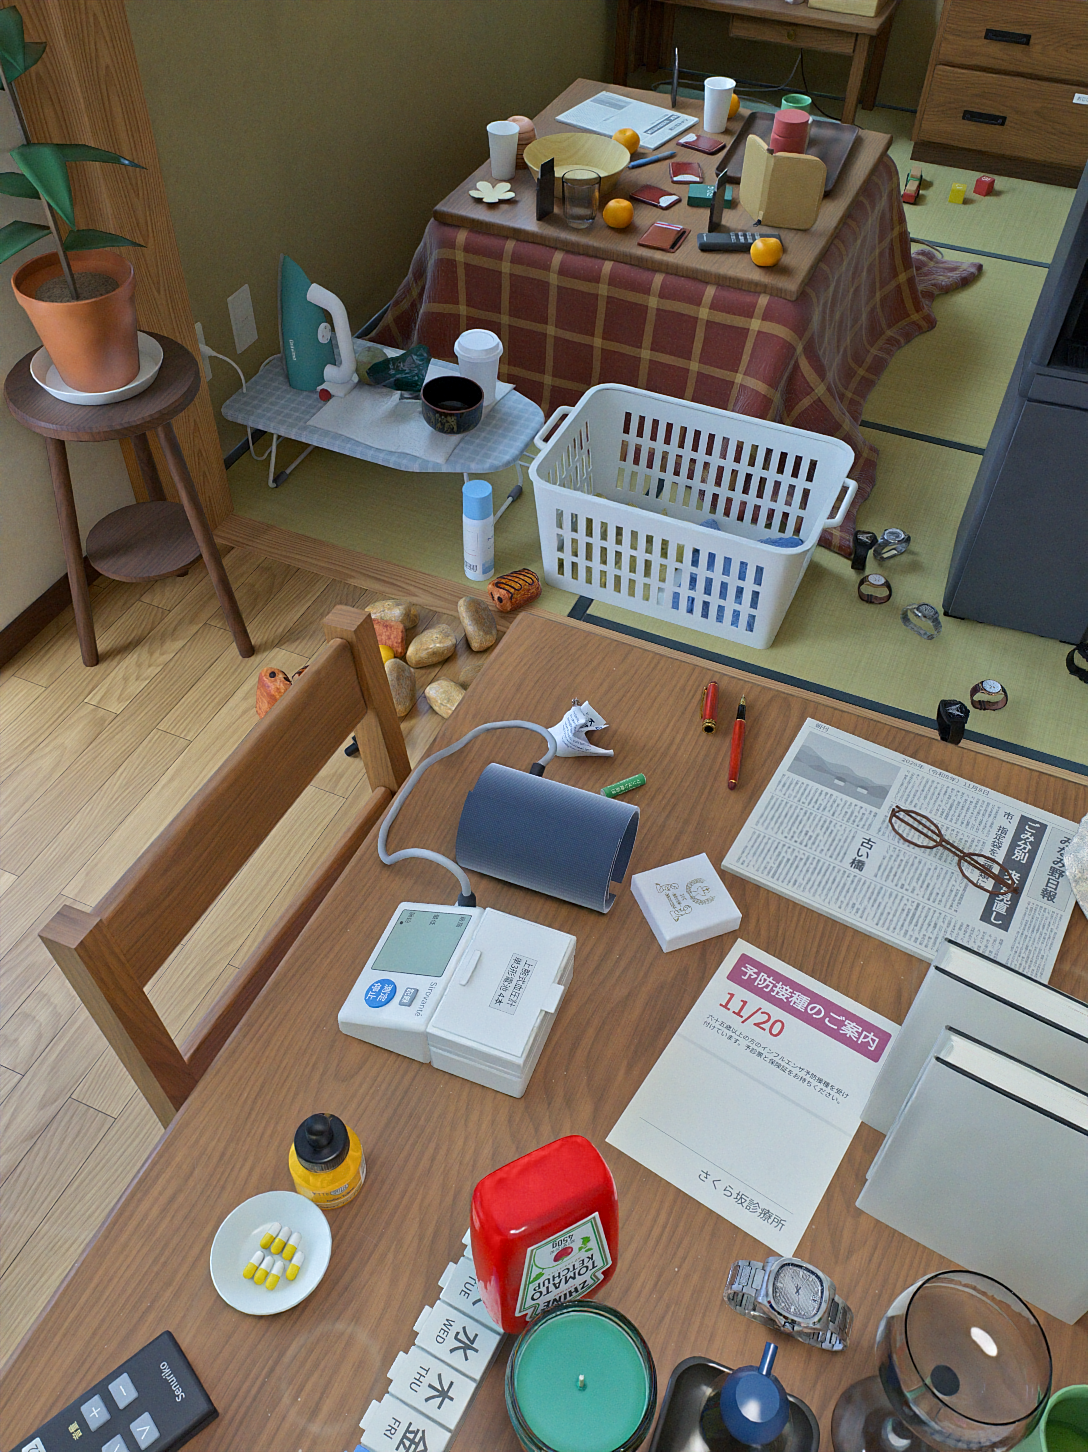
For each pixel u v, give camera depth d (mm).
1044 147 3503
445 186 3178
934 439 2722
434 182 3117
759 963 990
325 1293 815
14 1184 1568
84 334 1752
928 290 3107
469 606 2225
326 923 1010
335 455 2648
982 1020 745
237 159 2369
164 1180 864
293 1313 806
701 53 4107
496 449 2320
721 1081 920
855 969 988
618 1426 654
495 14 3143
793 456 2322
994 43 3384
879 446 2701
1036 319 2029
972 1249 812
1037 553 2152
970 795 1105
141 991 914
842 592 2369
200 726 2105
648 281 2462
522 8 3270
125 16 1838
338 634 1069
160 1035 948
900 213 2900
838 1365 791
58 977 1770
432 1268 826
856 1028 952
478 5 3049
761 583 2126
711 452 2571
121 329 1783
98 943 858
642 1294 818
